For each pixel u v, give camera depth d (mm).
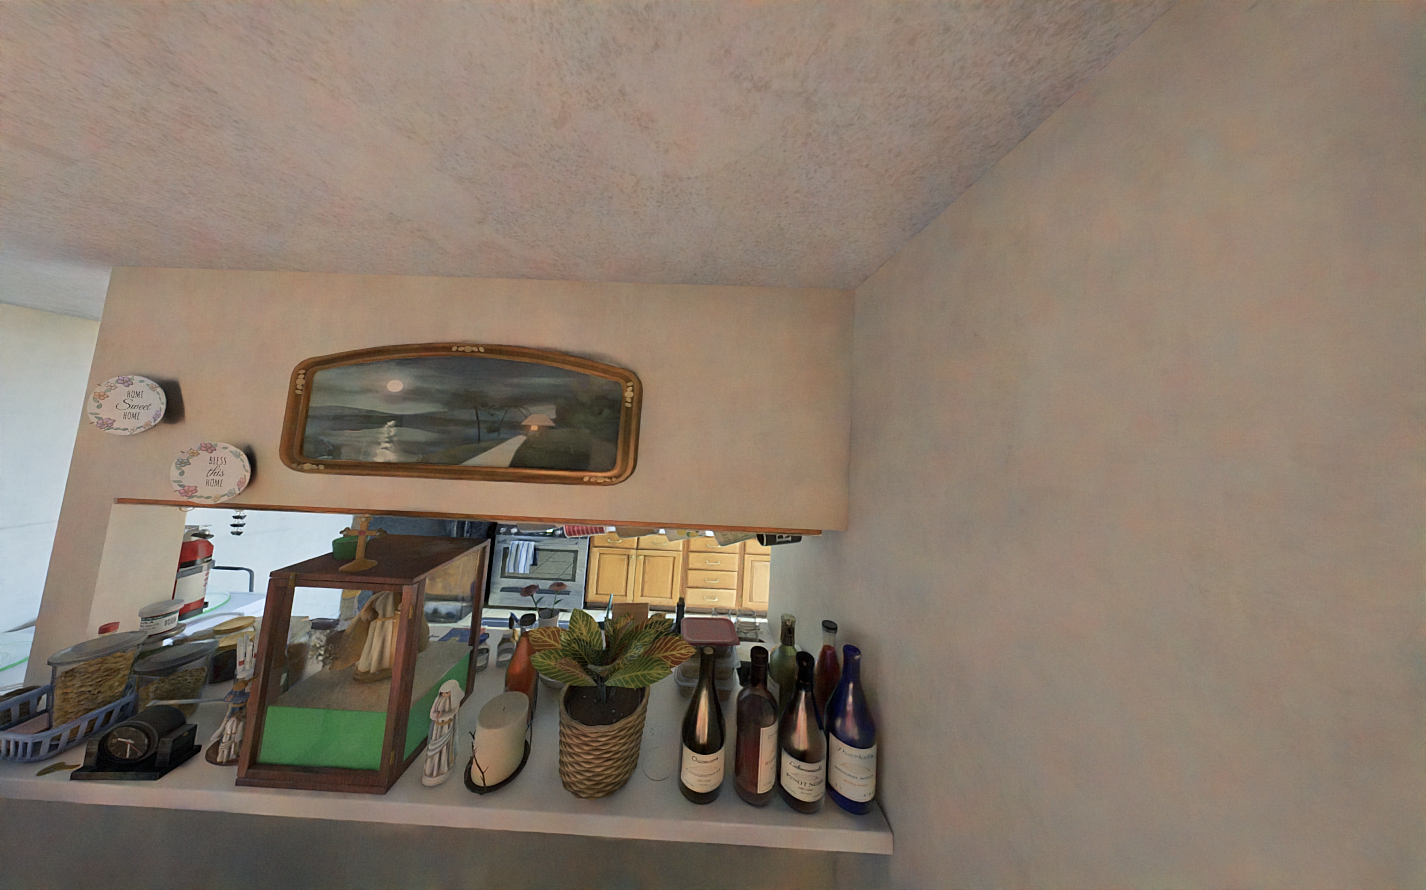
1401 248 171
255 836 708
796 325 777
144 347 798
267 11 291
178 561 875
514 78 338
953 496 449
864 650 637
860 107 354
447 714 573
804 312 779
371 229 615
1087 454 300
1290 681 193
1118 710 267
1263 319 211
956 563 436
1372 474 174
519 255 687
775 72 323
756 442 757
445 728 578
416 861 699
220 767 576
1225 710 215
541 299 792
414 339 789
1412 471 164
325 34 306
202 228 635
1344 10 191
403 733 571
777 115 366
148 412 765
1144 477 261
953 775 418
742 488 749
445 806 531
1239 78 227
